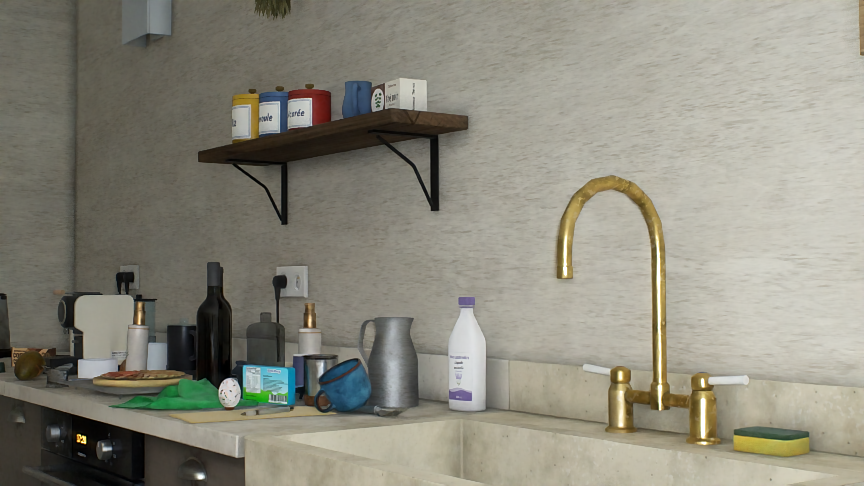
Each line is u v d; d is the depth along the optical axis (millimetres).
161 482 2278
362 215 2769
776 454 1663
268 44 3175
